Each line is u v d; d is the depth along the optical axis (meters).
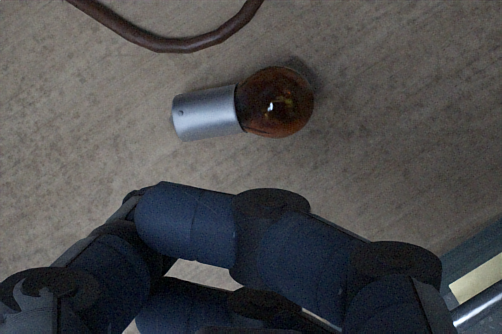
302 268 0.216
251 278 0.230
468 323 0.463
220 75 0.372
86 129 0.379
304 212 0.227
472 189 0.350
